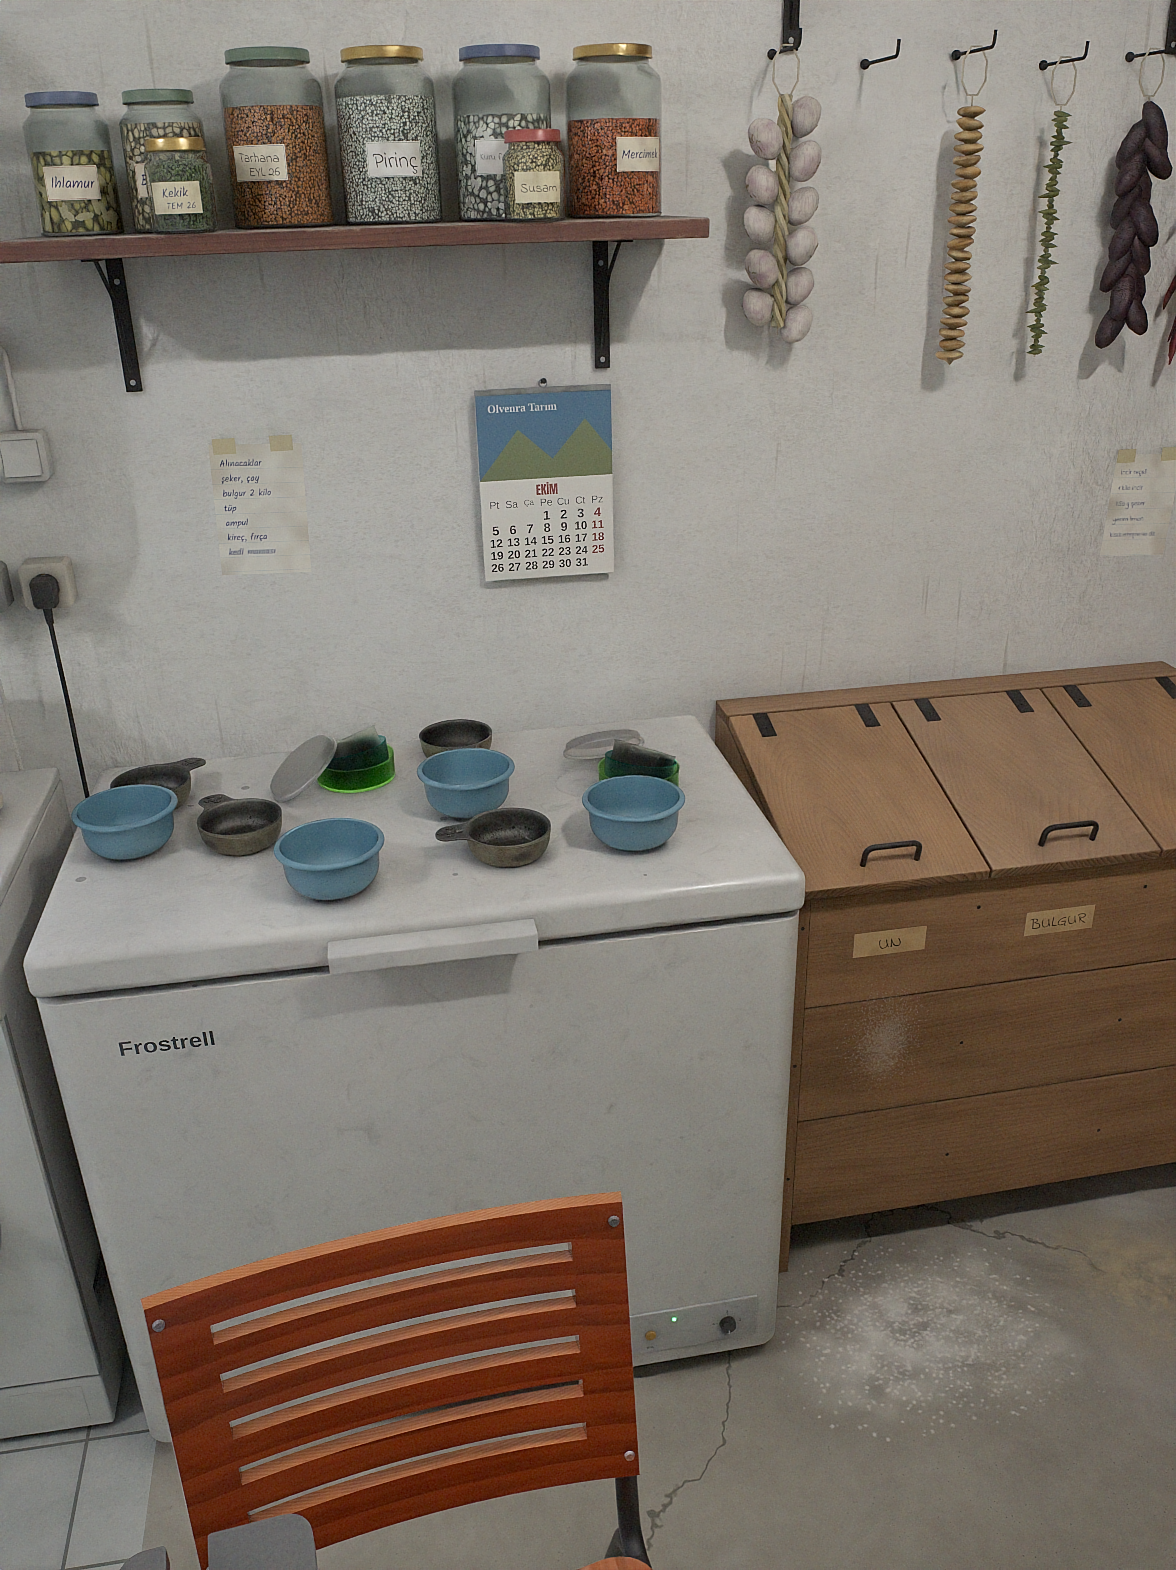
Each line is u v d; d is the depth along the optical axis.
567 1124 1.643
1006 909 1.841
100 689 1.915
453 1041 1.557
